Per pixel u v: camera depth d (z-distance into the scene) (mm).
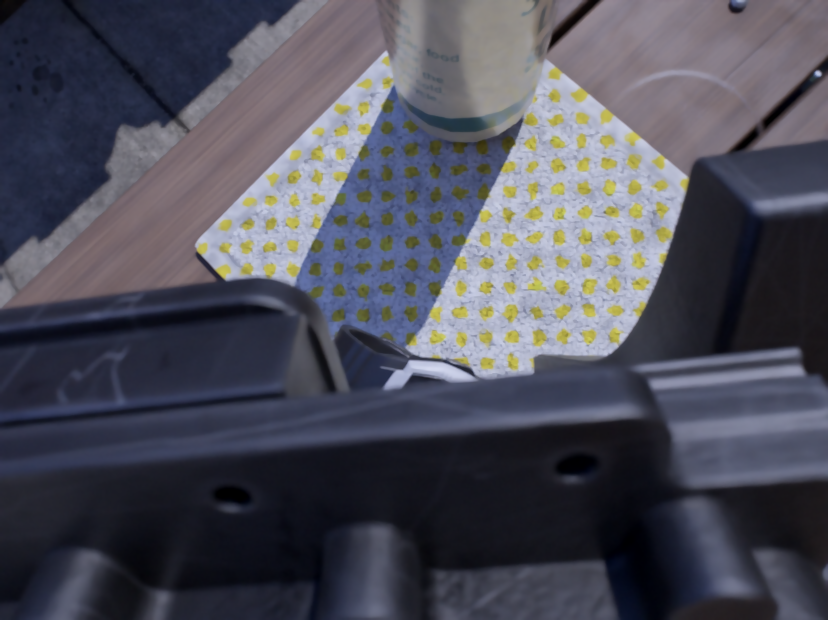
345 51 285
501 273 258
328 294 265
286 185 275
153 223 284
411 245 264
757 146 259
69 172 1160
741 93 263
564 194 260
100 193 1147
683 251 54
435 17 170
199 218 281
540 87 267
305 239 270
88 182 1153
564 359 118
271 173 276
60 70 1192
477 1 160
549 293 255
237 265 272
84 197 1150
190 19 1176
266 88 287
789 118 259
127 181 1145
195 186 284
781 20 265
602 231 256
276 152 282
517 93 224
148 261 281
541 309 254
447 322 258
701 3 270
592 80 270
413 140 270
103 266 283
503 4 164
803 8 265
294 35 289
